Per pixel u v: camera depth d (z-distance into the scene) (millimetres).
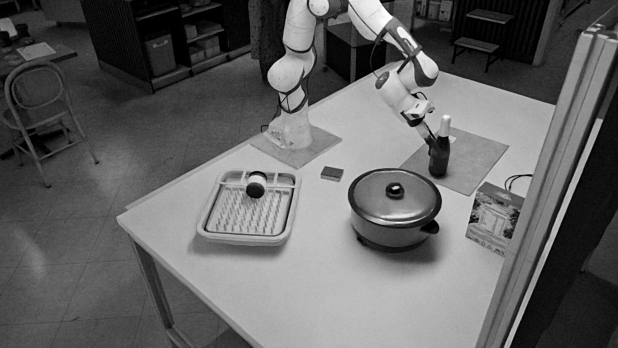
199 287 1368
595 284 2405
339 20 5895
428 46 5112
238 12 4721
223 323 2273
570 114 401
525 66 4623
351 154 1911
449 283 1356
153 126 3846
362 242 1474
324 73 4605
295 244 1501
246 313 1289
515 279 529
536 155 1872
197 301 2385
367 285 1358
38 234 2821
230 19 4678
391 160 1869
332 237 1523
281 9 4224
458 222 1565
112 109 4108
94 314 2334
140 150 3555
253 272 1409
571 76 380
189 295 2417
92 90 4432
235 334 2221
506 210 1346
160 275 2533
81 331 2255
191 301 2385
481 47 4450
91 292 2449
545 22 4372
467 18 4579
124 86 4485
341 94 2351
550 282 681
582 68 372
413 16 5368
